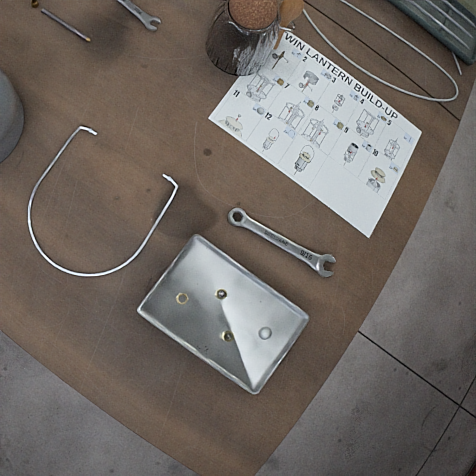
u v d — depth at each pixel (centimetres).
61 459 132.5
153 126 72.7
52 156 71.4
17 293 65.7
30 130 72.6
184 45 76.6
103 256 67.2
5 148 69.1
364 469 127.9
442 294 145.1
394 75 75.2
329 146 71.5
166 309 64.7
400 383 136.6
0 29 77.8
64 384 140.0
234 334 63.5
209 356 62.6
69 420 136.5
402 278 147.5
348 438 131.9
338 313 64.1
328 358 62.2
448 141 71.7
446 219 153.1
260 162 70.9
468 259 148.4
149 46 76.6
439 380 135.8
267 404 60.6
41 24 78.0
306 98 73.8
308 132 72.2
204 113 73.2
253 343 63.0
